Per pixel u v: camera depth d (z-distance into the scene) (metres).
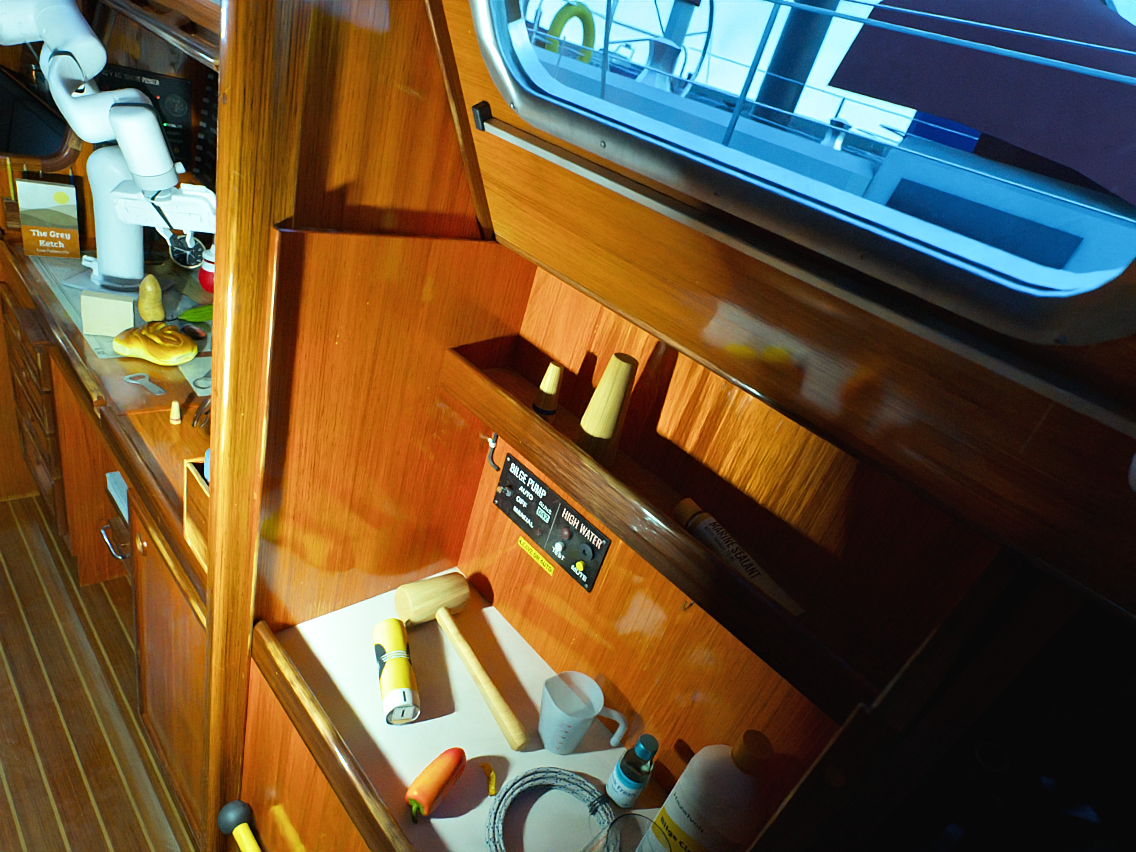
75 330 1.424
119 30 1.642
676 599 0.785
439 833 0.729
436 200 0.705
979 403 0.423
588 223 0.625
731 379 0.598
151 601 1.221
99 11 1.595
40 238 1.632
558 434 0.712
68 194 1.616
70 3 1.242
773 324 0.520
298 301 0.646
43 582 1.858
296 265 0.625
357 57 0.574
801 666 0.557
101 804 1.445
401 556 0.977
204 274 1.720
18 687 1.600
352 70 0.577
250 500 0.740
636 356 0.760
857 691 0.526
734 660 0.743
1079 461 0.395
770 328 0.525
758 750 0.637
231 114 0.530
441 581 0.970
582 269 0.680
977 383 0.415
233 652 0.852
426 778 0.735
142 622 1.304
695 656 0.781
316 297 0.657
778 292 0.496
